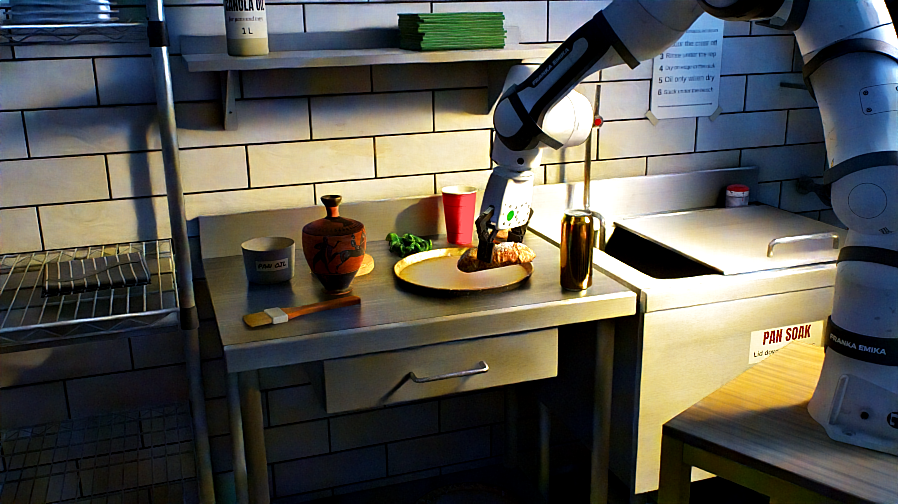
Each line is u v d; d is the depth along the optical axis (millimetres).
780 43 2362
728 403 1245
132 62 1840
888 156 1007
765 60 2361
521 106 1341
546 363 1681
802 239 1896
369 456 2285
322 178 2043
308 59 1714
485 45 1877
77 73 1811
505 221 1537
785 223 2161
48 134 1825
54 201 1864
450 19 1836
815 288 1852
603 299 1678
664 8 1215
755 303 1807
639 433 1798
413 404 2290
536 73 1328
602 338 1746
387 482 2325
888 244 1126
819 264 1866
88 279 1606
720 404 1242
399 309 1633
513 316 1621
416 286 1721
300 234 2041
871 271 1104
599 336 1749
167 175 1419
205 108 1914
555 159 2232
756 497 2606
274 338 1501
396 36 2005
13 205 1839
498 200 1516
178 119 1901
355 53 1807
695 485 2672
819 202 2555
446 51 1827
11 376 1932
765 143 2435
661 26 1234
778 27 1111
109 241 1923
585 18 2155
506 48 1906
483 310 1622
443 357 1602
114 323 1516
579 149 2247
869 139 1036
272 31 1917
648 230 2116
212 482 1590
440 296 1701
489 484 2231
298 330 1536
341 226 1672
